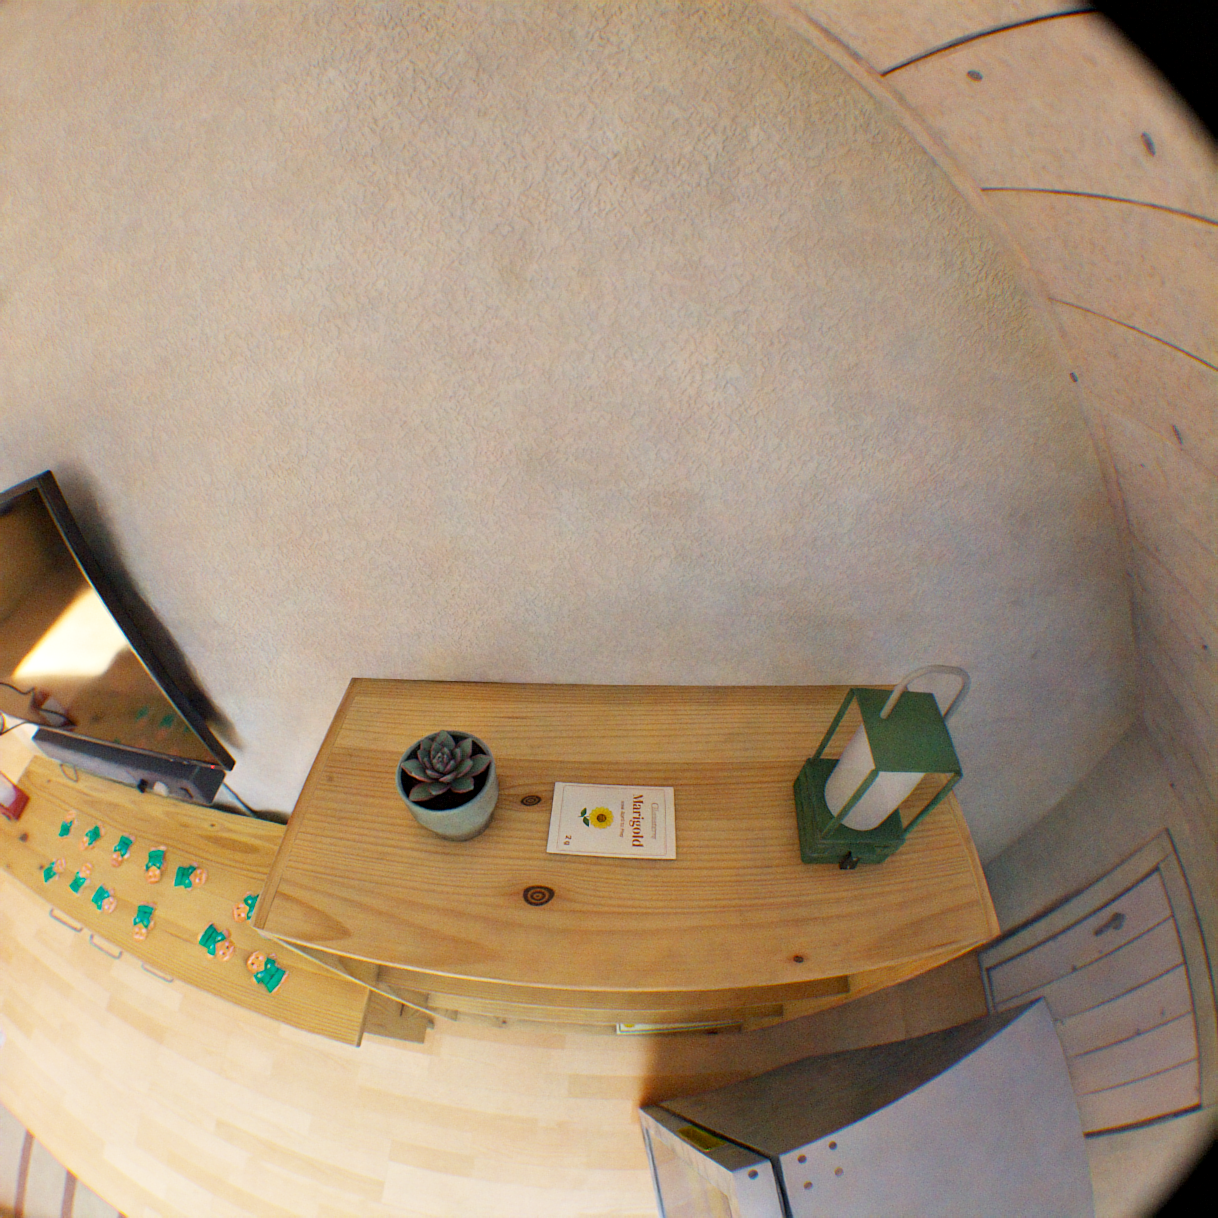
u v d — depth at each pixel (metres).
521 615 0.526
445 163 0.243
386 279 0.307
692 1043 0.935
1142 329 0.105
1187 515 0.158
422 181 0.253
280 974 0.700
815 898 0.359
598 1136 0.781
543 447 0.397
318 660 0.615
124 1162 0.550
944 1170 0.176
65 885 0.789
